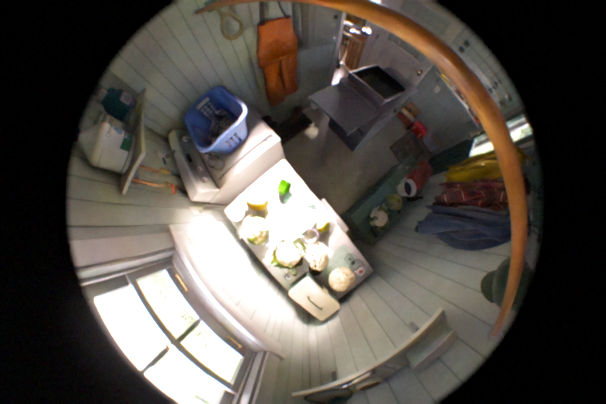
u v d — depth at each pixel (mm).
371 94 901
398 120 1855
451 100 916
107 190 164
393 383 148
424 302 399
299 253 756
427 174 1150
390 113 1092
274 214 895
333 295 830
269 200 901
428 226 634
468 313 168
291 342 546
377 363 206
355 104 966
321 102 965
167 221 453
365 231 1276
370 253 1192
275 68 842
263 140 874
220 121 834
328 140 1814
